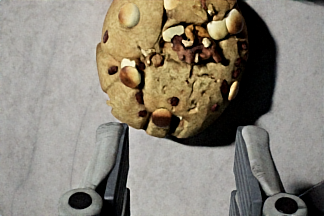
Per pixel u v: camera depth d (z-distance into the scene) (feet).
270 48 1.167
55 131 1.171
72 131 1.176
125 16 0.990
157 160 1.221
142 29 0.997
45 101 1.147
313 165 1.274
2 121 1.150
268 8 1.138
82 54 1.124
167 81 1.023
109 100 1.066
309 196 1.287
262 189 0.652
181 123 1.078
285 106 1.215
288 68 1.186
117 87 1.047
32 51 1.109
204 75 1.037
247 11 1.135
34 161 1.188
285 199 0.620
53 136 1.174
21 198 1.214
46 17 1.090
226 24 1.014
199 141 1.218
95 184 0.644
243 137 0.733
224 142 1.226
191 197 1.261
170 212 1.268
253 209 0.631
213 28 1.007
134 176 1.227
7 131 1.158
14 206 1.218
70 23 1.100
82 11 1.095
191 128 1.083
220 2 1.011
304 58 1.183
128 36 1.004
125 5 0.998
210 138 1.218
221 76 1.044
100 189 0.651
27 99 1.141
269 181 0.654
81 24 1.104
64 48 1.115
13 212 1.223
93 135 1.184
